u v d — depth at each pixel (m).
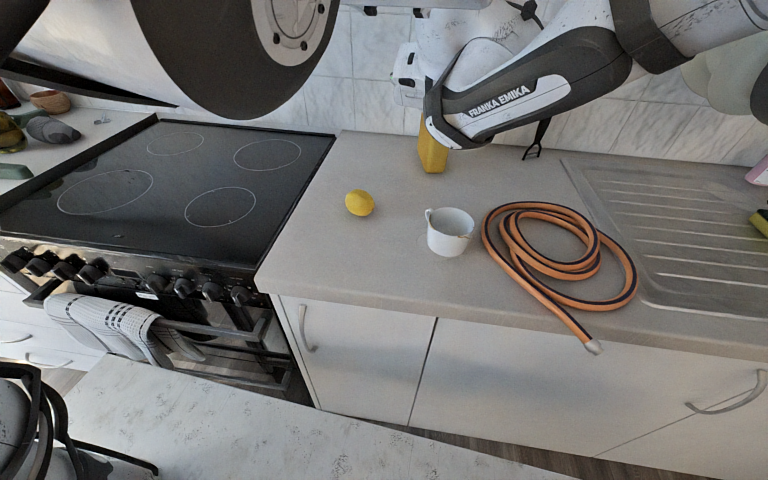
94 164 0.766
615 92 0.756
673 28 0.185
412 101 0.591
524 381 0.658
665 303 0.482
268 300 0.605
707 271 0.547
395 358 0.670
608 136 0.831
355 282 0.498
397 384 0.771
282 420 0.490
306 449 0.462
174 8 0.083
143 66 0.096
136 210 0.638
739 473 0.867
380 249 0.556
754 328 0.458
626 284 0.498
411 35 0.734
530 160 0.824
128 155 0.805
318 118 0.913
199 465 0.444
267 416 0.494
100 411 0.491
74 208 0.637
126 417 0.486
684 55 0.201
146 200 0.665
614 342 0.511
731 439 0.714
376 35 0.745
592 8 0.201
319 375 0.805
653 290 0.503
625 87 0.746
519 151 0.862
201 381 0.530
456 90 0.347
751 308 0.482
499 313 0.467
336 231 0.588
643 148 0.839
